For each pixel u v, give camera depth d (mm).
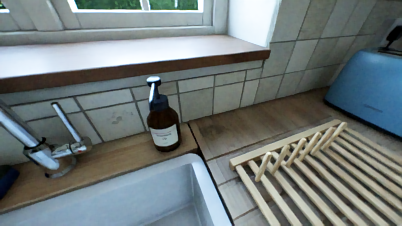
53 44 380
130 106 336
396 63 358
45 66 252
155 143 330
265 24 385
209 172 325
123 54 318
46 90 263
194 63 319
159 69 297
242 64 402
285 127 425
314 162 311
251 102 501
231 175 303
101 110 315
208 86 389
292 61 463
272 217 229
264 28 391
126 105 331
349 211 237
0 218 244
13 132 227
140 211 373
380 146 350
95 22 421
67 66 253
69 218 283
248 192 276
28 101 262
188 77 360
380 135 405
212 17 536
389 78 371
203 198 287
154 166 327
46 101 267
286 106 514
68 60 279
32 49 338
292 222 224
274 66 445
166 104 291
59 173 291
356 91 435
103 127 340
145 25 471
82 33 410
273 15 360
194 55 321
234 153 352
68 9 385
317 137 264
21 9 355
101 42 408
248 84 445
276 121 446
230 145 367
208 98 415
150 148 355
